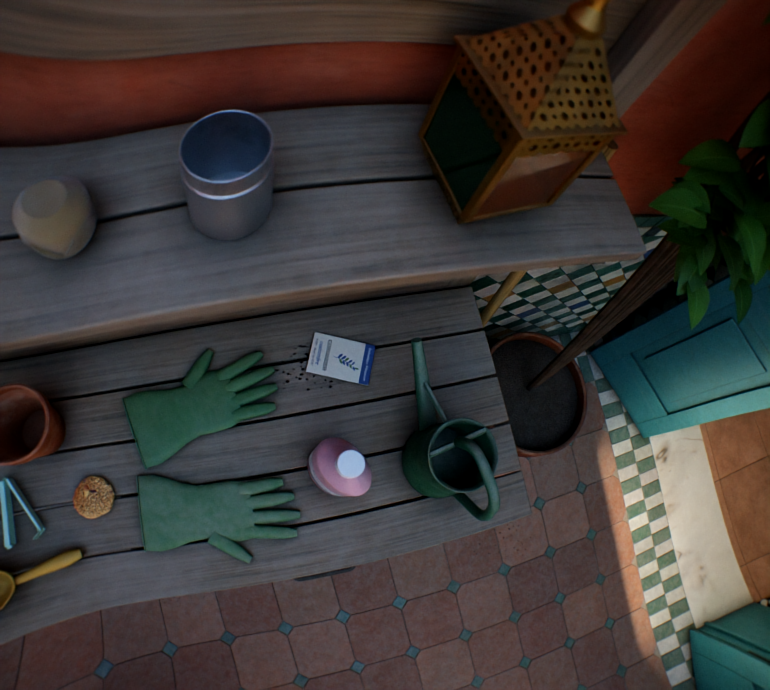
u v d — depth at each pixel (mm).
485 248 441
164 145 402
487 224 450
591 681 1553
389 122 463
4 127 362
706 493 1918
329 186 426
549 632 1582
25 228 300
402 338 874
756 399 1323
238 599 1401
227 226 365
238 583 686
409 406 840
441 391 861
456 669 1474
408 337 877
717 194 476
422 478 737
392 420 826
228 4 289
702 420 1567
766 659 1474
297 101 452
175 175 395
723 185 446
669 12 345
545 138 306
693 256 643
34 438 661
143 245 370
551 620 1599
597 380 1946
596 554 1718
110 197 375
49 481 656
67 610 609
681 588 1751
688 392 1579
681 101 558
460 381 877
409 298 900
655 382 1720
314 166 428
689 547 1817
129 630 1282
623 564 1728
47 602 607
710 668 1588
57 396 699
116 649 1259
